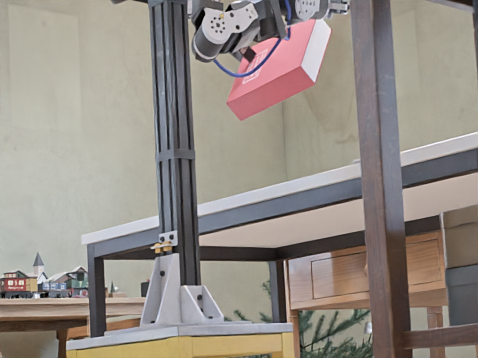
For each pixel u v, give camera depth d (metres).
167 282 2.395
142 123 6.273
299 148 6.911
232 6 2.354
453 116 6.088
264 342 2.356
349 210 2.862
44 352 5.665
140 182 6.211
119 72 6.211
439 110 6.157
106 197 6.044
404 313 1.581
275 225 3.032
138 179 6.204
